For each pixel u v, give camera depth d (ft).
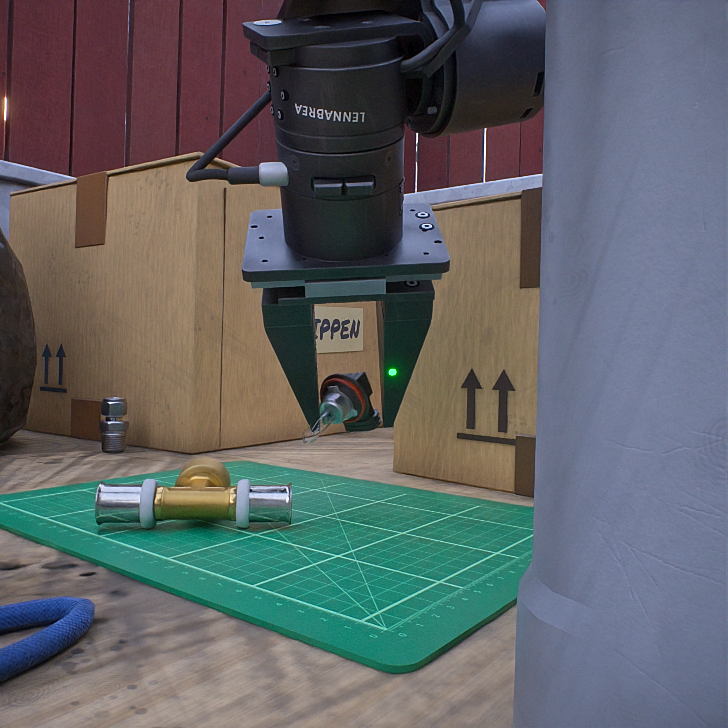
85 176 2.149
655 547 0.304
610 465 0.317
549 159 0.364
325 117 0.940
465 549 0.982
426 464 1.599
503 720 0.530
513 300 1.443
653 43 0.307
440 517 1.178
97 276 2.114
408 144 6.990
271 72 0.964
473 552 0.968
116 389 2.057
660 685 0.295
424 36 0.959
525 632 0.359
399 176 1.052
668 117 0.302
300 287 1.114
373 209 1.035
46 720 0.512
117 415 1.871
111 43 4.237
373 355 2.663
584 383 0.330
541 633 0.341
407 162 6.983
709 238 0.294
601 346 0.321
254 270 1.055
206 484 1.091
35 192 2.314
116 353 2.056
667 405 0.302
